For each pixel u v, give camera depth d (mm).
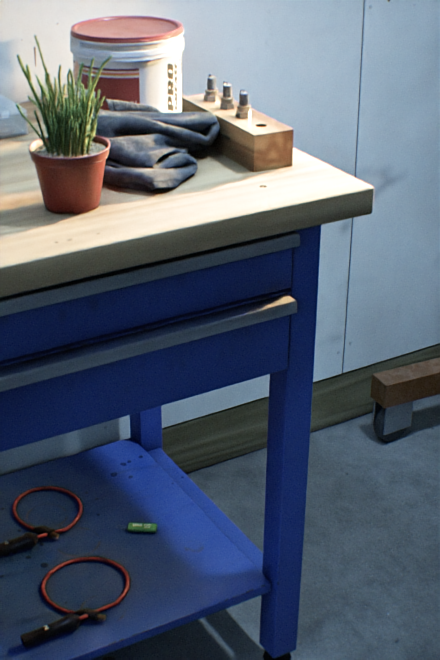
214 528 1939
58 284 1316
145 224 1355
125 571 1819
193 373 1501
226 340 1507
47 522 1949
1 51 1820
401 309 2571
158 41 1681
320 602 2053
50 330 1355
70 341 1377
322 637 1967
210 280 1451
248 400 2436
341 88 2219
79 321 1372
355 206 1478
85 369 1406
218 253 1406
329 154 2273
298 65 2142
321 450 2521
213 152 1610
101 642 1675
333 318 2468
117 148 1503
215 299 1469
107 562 1845
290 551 1775
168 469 2138
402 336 2610
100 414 1447
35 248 1287
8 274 1250
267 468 1731
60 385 1396
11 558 1856
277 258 1495
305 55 2141
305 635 1972
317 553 2186
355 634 1973
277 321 1541
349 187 1480
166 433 2355
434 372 2495
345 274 2433
